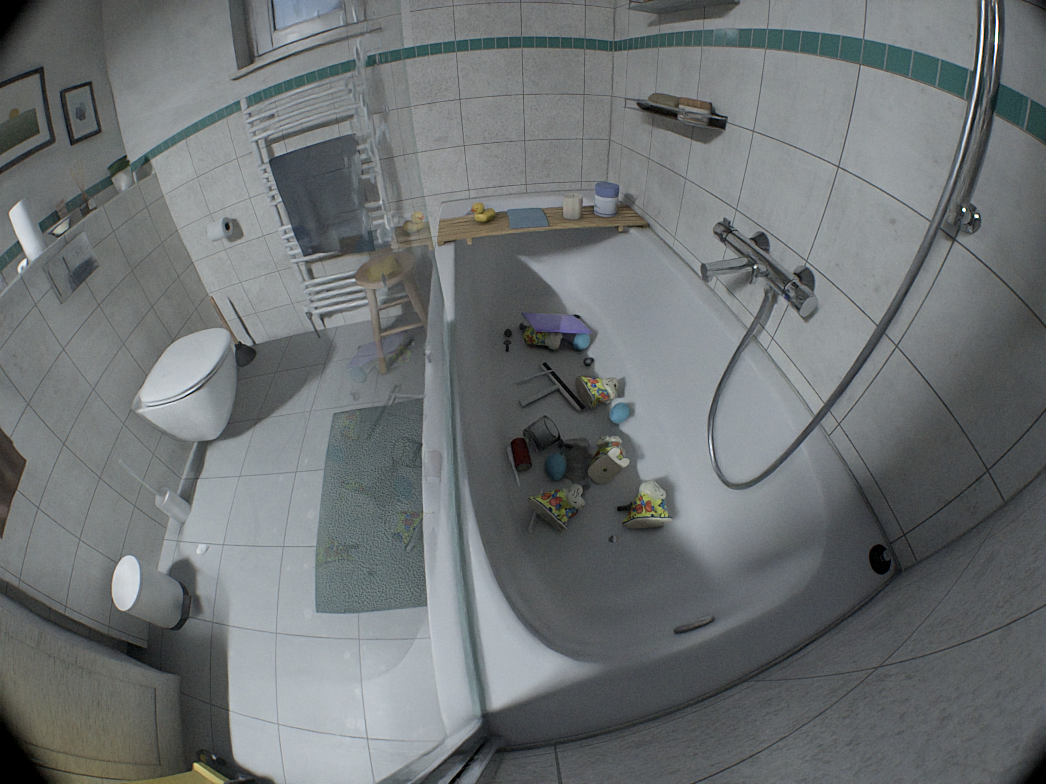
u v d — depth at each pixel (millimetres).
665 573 787
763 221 645
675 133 870
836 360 523
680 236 1004
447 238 1086
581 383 1166
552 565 826
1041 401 128
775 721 150
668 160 952
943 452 298
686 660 338
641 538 868
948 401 291
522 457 1004
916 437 352
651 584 768
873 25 194
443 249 1077
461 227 1145
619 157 1286
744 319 789
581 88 1152
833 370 533
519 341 1421
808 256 545
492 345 1394
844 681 147
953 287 260
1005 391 189
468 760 189
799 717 135
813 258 534
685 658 340
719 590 629
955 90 134
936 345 306
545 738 281
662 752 179
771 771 87
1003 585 70
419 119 1140
